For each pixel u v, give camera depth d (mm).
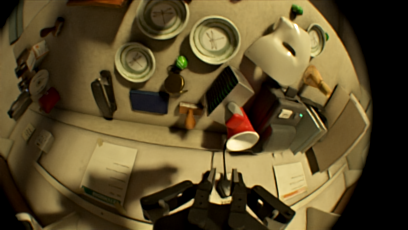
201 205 69
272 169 296
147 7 158
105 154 311
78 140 337
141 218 200
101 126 378
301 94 240
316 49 127
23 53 165
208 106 253
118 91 316
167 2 152
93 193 215
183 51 227
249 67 229
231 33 177
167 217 62
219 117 230
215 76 258
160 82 285
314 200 139
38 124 340
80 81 299
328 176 177
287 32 126
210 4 153
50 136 286
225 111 197
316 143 257
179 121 377
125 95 325
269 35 155
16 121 274
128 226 167
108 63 255
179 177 294
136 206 222
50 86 322
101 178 253
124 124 395
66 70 269
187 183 108
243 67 232
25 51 164
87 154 306
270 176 278
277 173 274
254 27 166
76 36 195
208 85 277
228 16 163
